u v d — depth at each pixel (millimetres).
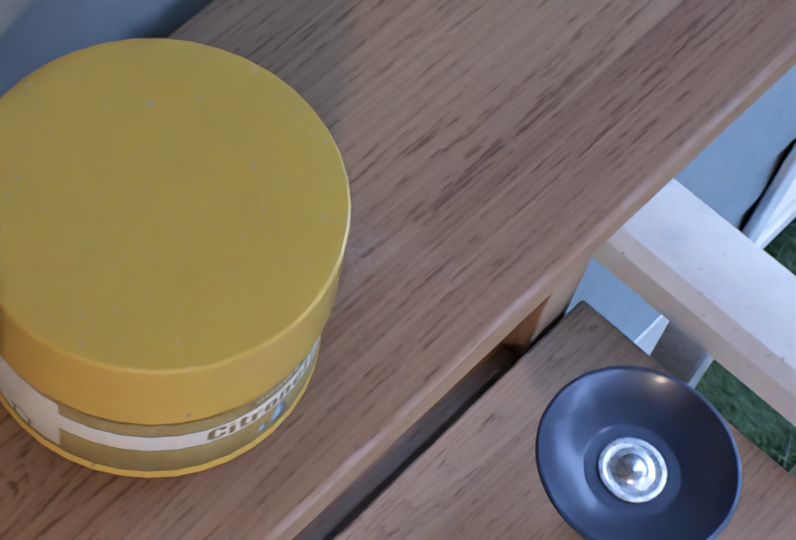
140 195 483
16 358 481
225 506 519
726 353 1197
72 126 492
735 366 1199
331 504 1190
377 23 610
